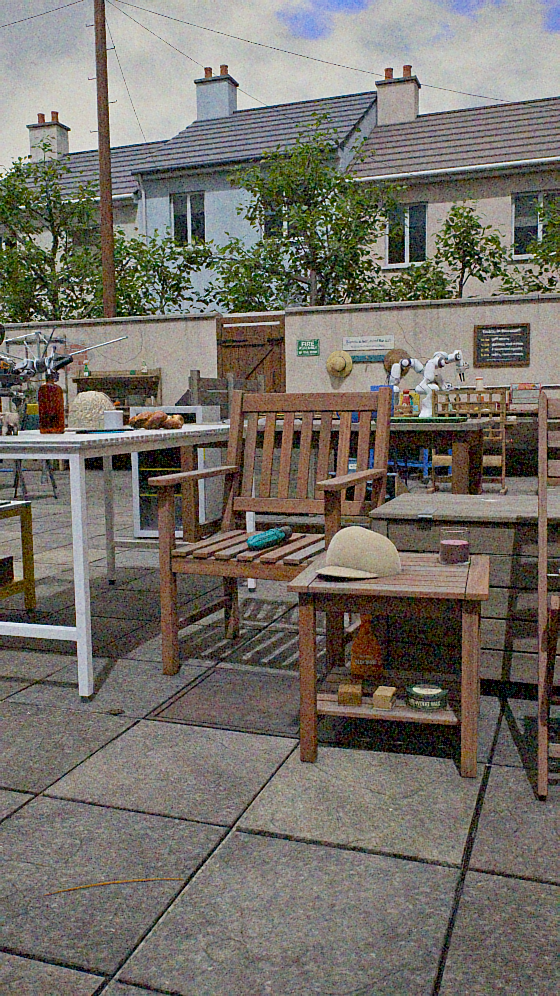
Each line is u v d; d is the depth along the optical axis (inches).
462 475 153.69
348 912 55.82
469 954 51.38
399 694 83.40
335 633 92.47
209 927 54.44
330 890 58.37
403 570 82.49
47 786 74.82
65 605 142.65
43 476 363.17
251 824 67.47
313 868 61.15
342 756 80.17
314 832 66.06
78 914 55.88
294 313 408.99
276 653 113.48
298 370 411.29
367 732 85.88
